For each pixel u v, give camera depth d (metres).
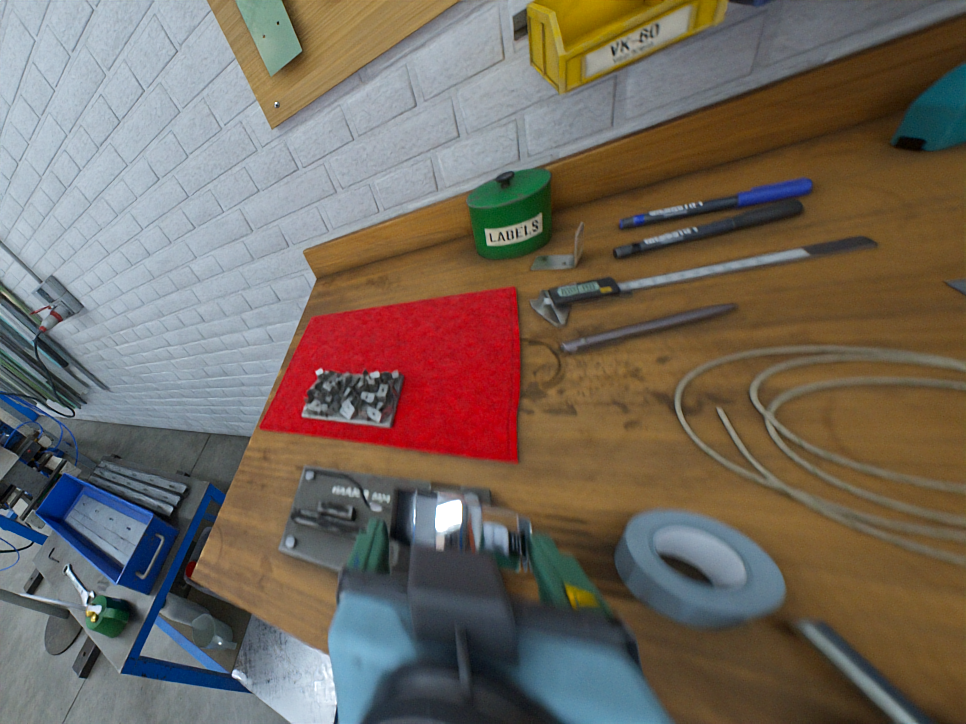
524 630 0.104
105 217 0.945
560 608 0.109
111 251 1.056
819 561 0.159
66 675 1.335
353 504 0.334
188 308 1.125
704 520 0.167
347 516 0.318
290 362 0.589
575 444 0.264
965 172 0.225
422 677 0.090
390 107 0.484
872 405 0.182
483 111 0.441
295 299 0.889
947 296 0.191
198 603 1.102
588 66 0.278
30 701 1.337
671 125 0.354
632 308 0.311
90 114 0.704
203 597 1.109
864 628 0.140
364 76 0.470
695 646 0.165
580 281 0.366
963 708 0.117
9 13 0.602
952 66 0.252
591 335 0.317
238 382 1.368
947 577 0.136
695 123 0.345
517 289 0.413
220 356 1.273
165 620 1.123
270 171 0.645
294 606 0.305
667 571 0.163
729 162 0.353
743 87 0.325
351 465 0.380
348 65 0.455
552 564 0.144
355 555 0.181
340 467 0.387
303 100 0.513
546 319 0.359
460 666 0.085
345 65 0.456
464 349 0.394
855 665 0.123
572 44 0.347
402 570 0.249
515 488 0.269
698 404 0.233
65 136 0.779
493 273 0.457
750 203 0.303
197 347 1.292
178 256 0.946
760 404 0.210
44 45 0.623
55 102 0.714
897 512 0.154
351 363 0.496
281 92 0.517
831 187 0.274
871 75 0.273
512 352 0.353
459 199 0.516
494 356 0.363
